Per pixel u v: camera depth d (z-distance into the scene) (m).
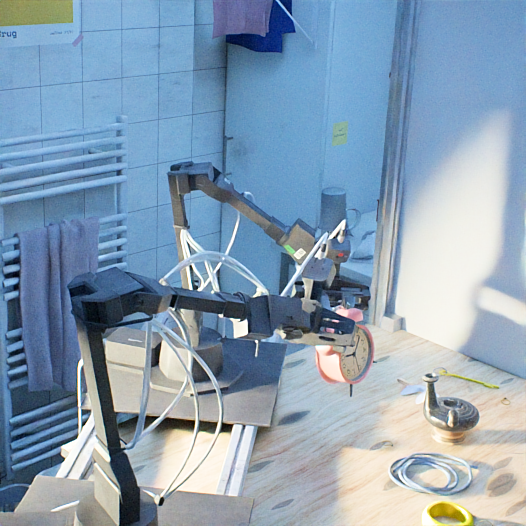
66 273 2.964
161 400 1.957
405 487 1.782
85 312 1.300
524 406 2.108
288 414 2.024
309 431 1.962
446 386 2.179
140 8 3.065
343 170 3.243
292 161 3.236
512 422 2.039
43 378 3.017
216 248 3.605
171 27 3.173
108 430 1.385
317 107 3.107
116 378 2.036
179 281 3.516
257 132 3.326
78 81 2.975
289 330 1.528
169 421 1.972
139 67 3.125
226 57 3.381
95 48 2.986
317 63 3.069
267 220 1.938
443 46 2.203
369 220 3.308
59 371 3.053
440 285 2.350
